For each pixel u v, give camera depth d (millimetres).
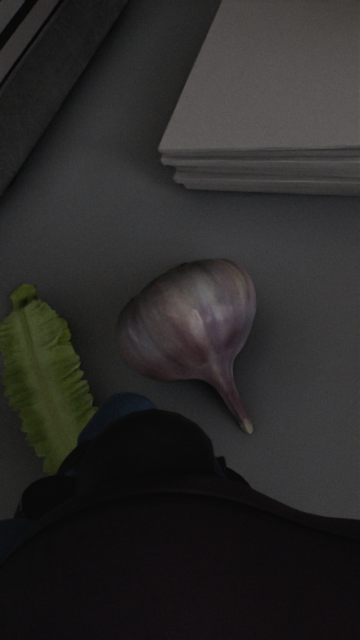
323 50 261
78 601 52
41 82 344
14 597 56
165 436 71
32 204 335
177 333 195
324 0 281
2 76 314
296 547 61
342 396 214
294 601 55
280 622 53
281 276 251
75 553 56
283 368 228
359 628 55
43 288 296
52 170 345
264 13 291
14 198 343
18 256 315
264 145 242
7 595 57
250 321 219
